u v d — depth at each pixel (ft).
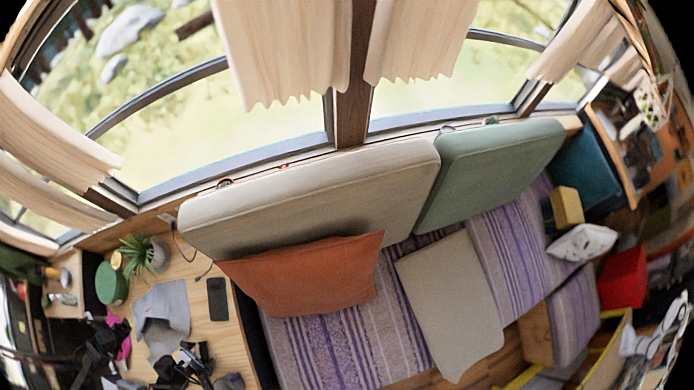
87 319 1.292
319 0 0.766
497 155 1.732
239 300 2.481
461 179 1.887
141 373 1.871
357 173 1.574
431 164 1.639
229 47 0.826
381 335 2.574
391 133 2.214
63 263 1.846
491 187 2.204
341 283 1.869
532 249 2.865
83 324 2.576
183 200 2.091
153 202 2.001
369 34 1.099
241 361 2.067
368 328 2.610
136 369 1.881
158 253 2.256
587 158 2.395
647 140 1.830
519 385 2.849
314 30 0.942
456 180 1.882
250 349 2.254
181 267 2.419
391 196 1.770
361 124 1.891
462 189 2.079
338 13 0.850
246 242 1.753
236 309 2.290
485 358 3.574
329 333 2.597
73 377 2.116
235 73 1.008
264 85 1.116
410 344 2.517
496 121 1.996
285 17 0.821
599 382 1.216
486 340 2.302
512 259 2.832
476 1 0.774
